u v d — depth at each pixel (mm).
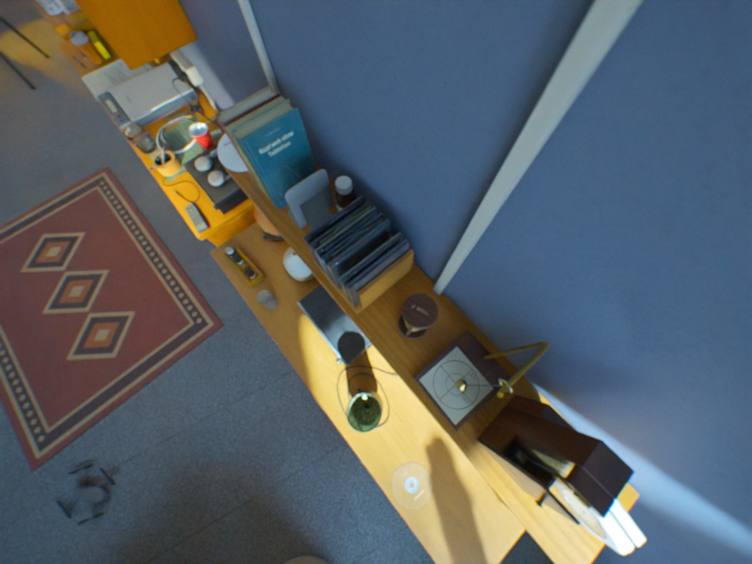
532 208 295
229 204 1205
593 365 380
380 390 966
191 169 1190
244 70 736
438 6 239
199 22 776
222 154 650
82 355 1762
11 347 1775
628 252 245
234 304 1885
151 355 1766
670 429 342
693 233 199
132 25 777
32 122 2399
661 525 521
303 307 975
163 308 1866
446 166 358
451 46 252
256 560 1440
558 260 312
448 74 272
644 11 153
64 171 2233
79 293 1895
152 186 2192
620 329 305
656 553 624
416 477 882
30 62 2643
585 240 270
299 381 1727
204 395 1697
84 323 1829
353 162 569
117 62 1531
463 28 234
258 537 1471
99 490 1490
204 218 1231
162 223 2085
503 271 405
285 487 1545
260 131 506
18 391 1690
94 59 1526
